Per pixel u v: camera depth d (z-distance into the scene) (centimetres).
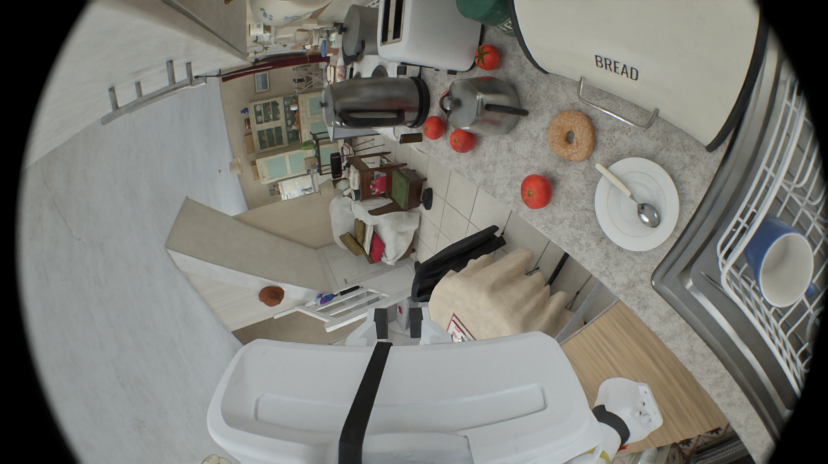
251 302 199.4
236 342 207.6
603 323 42.4
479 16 26.0
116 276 53.7
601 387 42.4
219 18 13.4
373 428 7.8
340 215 271.2
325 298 246.3
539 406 8.5
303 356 10.7
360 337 13.8
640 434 26.8
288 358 10.4
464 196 196.3
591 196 33.0
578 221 36.4
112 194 55.1
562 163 35.9
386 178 245.2
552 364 10.5
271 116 398.1
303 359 10.5
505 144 45.4
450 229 227.4
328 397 8.7
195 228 156.0
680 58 8.7
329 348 11.6
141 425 33.7
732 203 12.3
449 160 62.4
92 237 37.6
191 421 73.1
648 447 28.3
